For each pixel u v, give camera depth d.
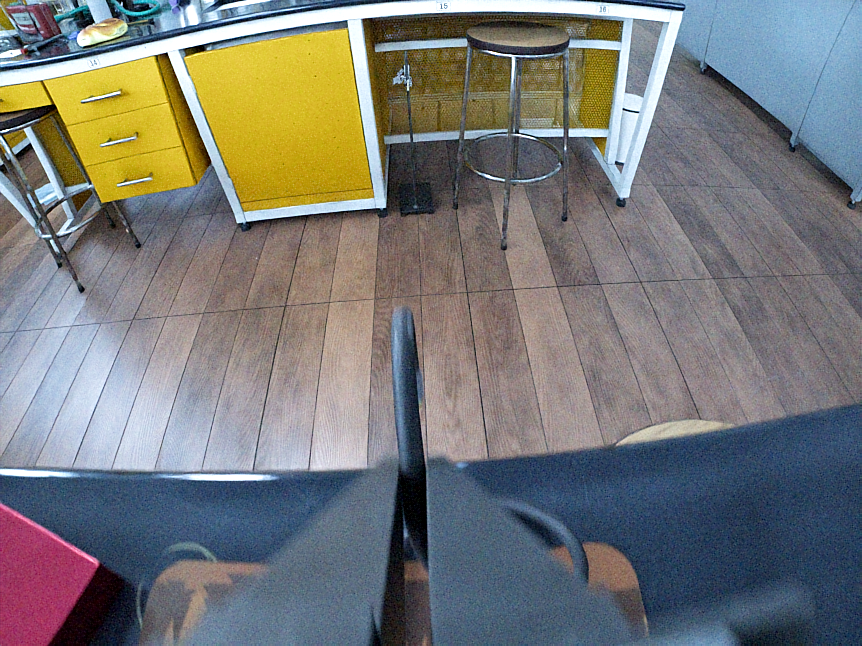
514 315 1.482
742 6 2.482
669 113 2.550
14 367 1.385
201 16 1.219
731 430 0.270
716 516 0.233
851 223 1.839
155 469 1.143
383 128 1.818
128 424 1.236
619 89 1.725
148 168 1.446
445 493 0.107
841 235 1.773
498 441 1.196
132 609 0.205
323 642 0.053
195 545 0.231
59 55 1.128
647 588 0.212
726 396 1.250
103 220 1.988
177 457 1.169
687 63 3.285
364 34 1.350
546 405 1.262
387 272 1.631
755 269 1.613
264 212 1.776
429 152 2.193
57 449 1.171
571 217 1.821
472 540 0.085
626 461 0.261
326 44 1.264
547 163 2.106
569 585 0.068
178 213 1.964
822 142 2.050
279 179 1.663
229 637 0.052
